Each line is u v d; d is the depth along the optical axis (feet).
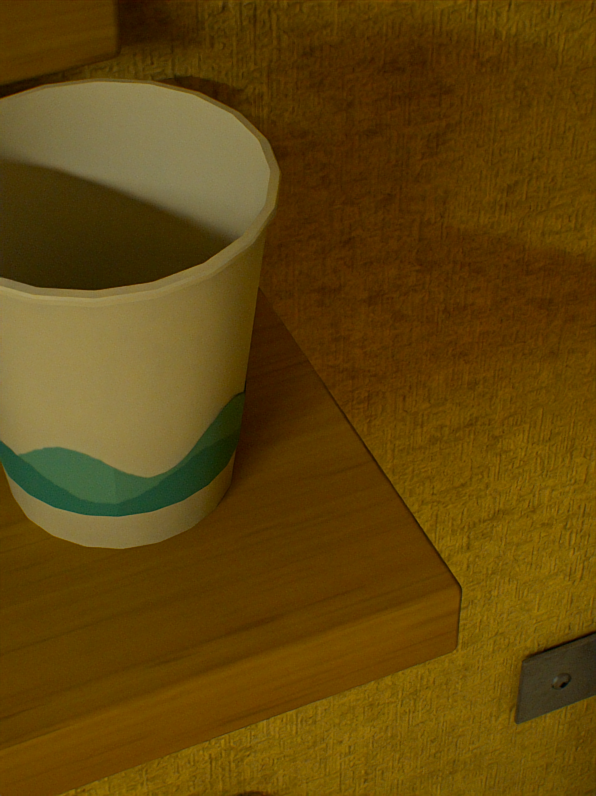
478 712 2.456
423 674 2.344
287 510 1.332
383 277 1.856
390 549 1.303
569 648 2.413
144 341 1.146
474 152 1.798
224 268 1.132
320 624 1.253
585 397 2.118
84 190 1.320
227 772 2.301
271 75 1.635
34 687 1.215
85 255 1.350
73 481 1.249
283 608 1.263
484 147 1.799
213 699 1.237
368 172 1.757
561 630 2.413
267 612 1.261
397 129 1.737
